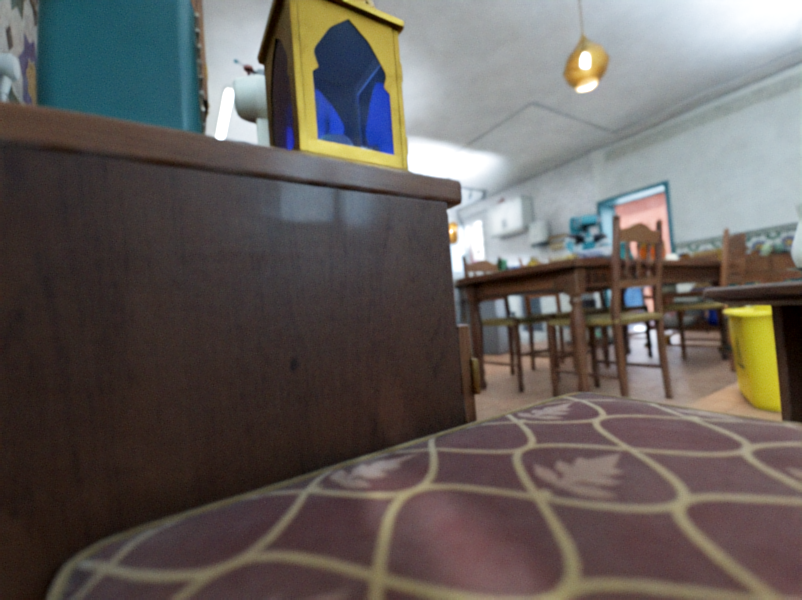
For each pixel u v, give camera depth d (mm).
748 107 4360
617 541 168
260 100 890
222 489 268
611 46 3552
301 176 316
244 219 289
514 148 5669
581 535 175
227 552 182
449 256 399
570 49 3548
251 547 184
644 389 2059
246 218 290
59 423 224
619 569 150
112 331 241
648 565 151
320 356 313
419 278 375
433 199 395
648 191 5377
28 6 602
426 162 5929
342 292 328
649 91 4394
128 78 309
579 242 3793
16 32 552
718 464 235
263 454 284
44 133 230
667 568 148
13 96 545
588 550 164
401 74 437
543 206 6841
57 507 220
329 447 312
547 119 4810
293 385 300
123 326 244
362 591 148
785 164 4114
